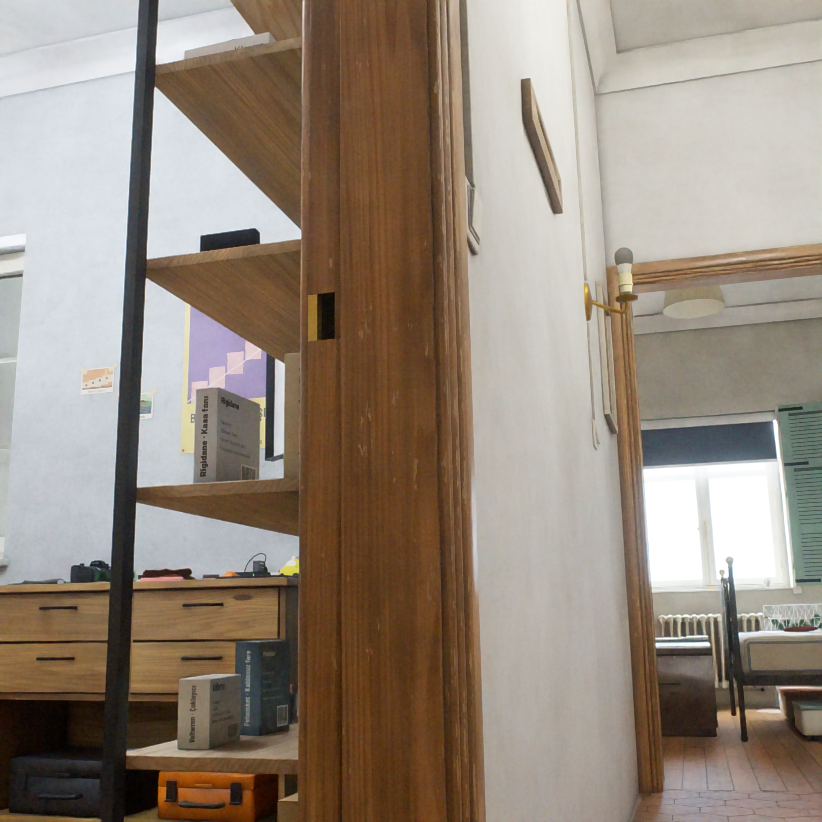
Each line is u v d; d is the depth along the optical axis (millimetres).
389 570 1015
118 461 1431
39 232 4114
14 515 3862
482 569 1210
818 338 7705
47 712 3473
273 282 1586
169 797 3012
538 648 1594
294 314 1751
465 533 1046
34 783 3138
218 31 4006
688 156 4221
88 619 3148
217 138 1809
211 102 1684
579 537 2332
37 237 4112
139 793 3151
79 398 3888
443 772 959
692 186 4189
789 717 6388
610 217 4263
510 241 1637
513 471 1489
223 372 3727
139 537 3687
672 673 5564
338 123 1156
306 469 1081
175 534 3647
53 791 3114
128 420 1441
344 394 1070
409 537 1016
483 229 1399
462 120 1193
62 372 3937
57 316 4000
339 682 1018
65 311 3994
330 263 1121
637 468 3999
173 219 3938
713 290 5939
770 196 4087
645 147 4284
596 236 3767
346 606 1020
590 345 2991
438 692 975
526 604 1512
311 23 1196
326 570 1047
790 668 5239
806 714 5154
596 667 2494
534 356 1813
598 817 2280
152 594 3103
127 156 4067
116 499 1419
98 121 4147
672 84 4308
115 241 3995
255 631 2981
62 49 4161
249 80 1618
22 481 3884
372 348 1072
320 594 1043
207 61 1572
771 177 4102
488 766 1158
